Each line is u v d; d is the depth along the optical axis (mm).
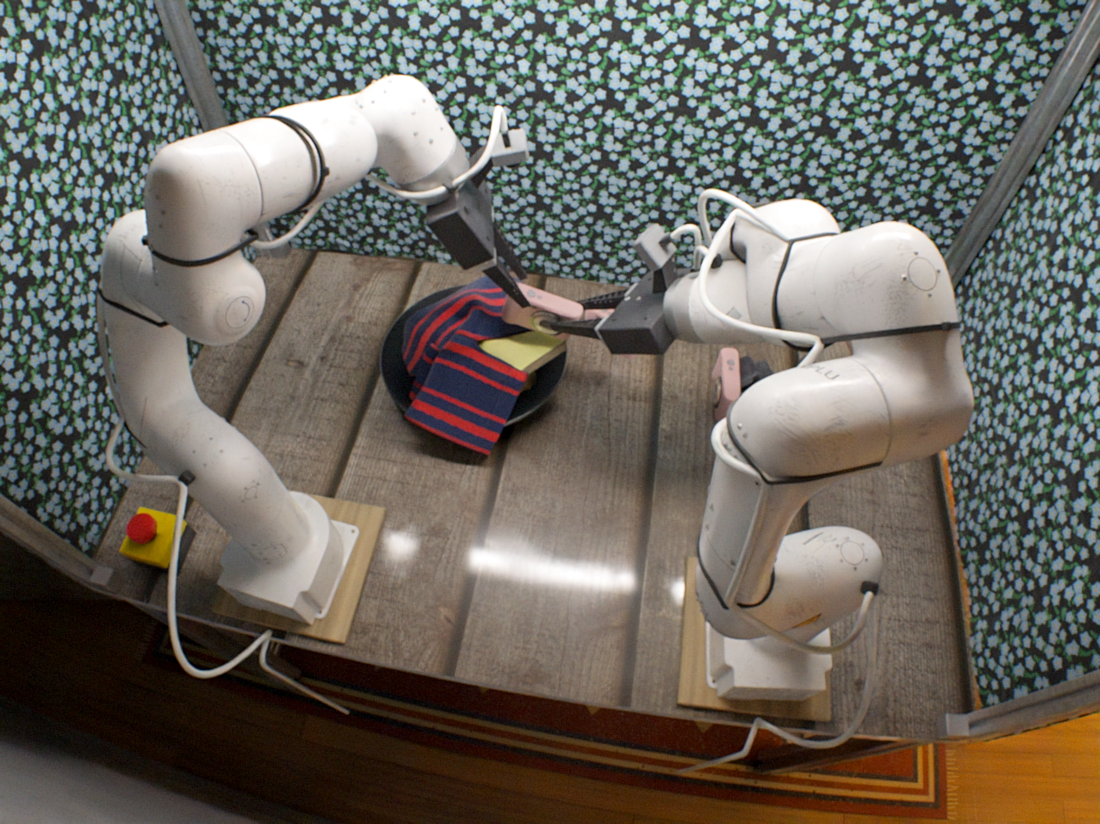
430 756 1365
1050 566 629
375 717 1406
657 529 850
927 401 383
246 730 1381
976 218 825
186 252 427
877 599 790
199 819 841
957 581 799
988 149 762
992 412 798
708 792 1314
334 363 1006
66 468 754
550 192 972
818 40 703
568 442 926
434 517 859
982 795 1275
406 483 887
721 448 420
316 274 1120
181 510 558
